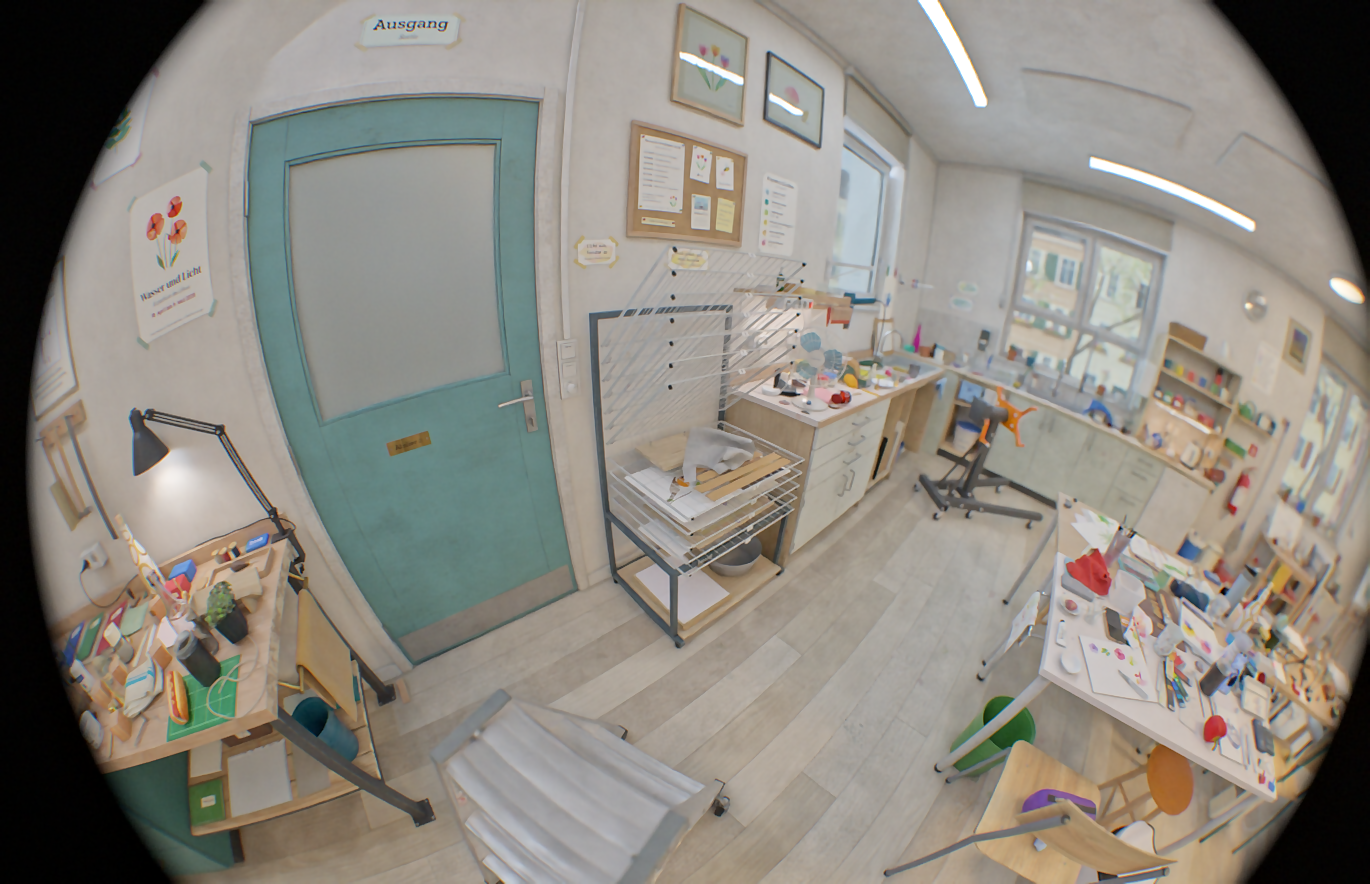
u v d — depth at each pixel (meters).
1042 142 1.532
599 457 1.518
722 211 1.458
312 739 0.431
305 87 0.301
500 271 1.010
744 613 1.743
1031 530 2.364
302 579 0.708
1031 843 0.429
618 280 1.305
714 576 1.864
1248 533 1.168
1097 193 1.712
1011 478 2.868
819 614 1.746
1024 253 2.593
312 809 0.519
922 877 0.650
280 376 0.628
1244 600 0.559
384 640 1.091
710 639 1.601
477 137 0.747
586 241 1.151
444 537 1.200
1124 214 1.612
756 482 1.551
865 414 1.958
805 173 1.692
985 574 1.967
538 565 1.562
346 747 0.604
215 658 0.296
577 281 1.199
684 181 1.276
